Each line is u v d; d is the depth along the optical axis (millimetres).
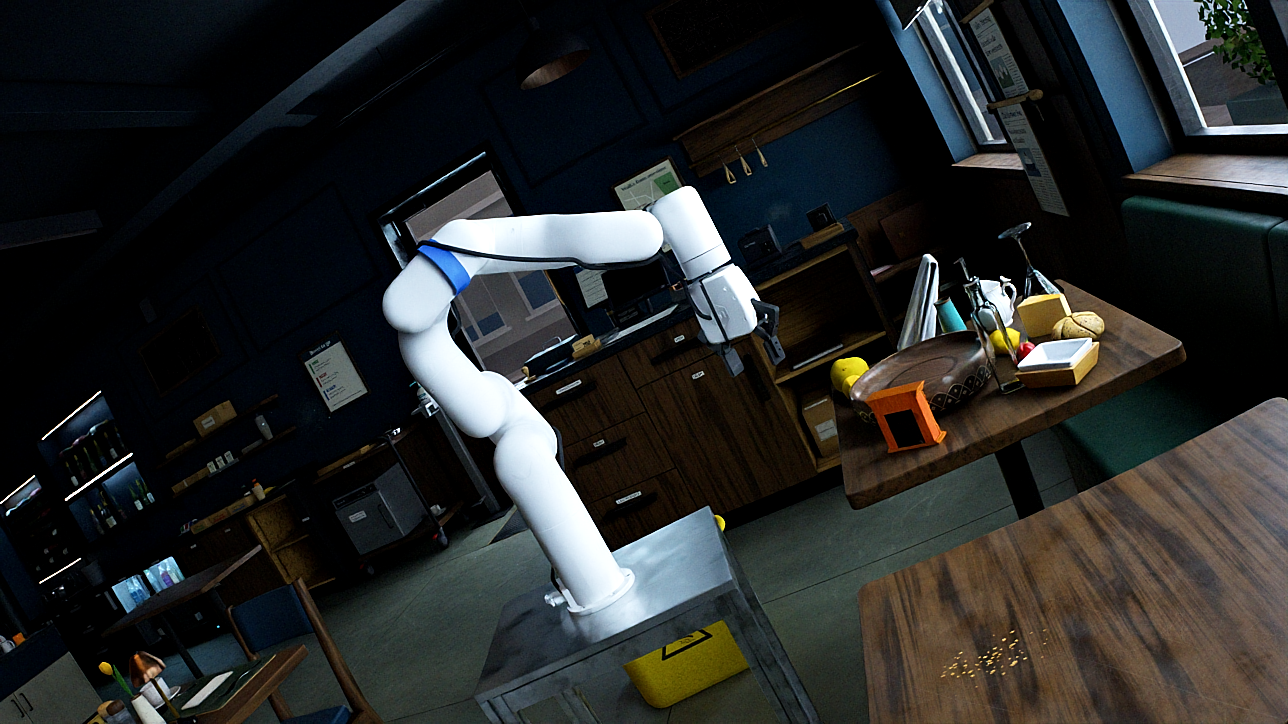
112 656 6816
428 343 1237
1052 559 830
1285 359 1122
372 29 3596
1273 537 635
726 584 1144
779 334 3623
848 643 2182
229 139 3895
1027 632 741
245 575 5952
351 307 5743
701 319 1267
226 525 5860
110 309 6200
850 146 4807
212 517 5899
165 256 4736
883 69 4384
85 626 6801
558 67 3430
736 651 2301
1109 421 1614
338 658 2291
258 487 5775
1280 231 1058
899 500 2861
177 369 6219
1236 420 847
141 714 1743
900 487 1266
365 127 5378
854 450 1460
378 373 5833
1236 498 722
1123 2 1647
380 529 5595
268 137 5046
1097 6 1697
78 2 2394
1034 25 1937
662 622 1153
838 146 4821
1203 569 662
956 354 1510
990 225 3959
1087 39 1725
